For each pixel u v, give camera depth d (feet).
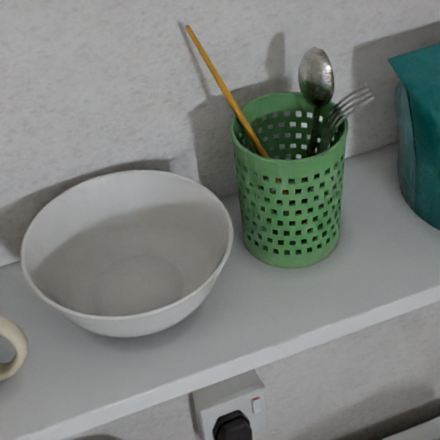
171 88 2.492
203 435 3.506
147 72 2.426
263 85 2.612
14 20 2.179
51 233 2.460
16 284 2.599
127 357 2.361
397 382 4.020
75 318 2.179
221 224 2.398
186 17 2.362
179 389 2.316
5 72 2.260
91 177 2.585
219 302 2.488
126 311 2.408
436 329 3.857
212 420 3.441
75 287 2.461
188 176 2.729
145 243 2.584
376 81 2.777
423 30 2.716
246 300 2.486
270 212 2.420
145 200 2.572
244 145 2.540
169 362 2.338
